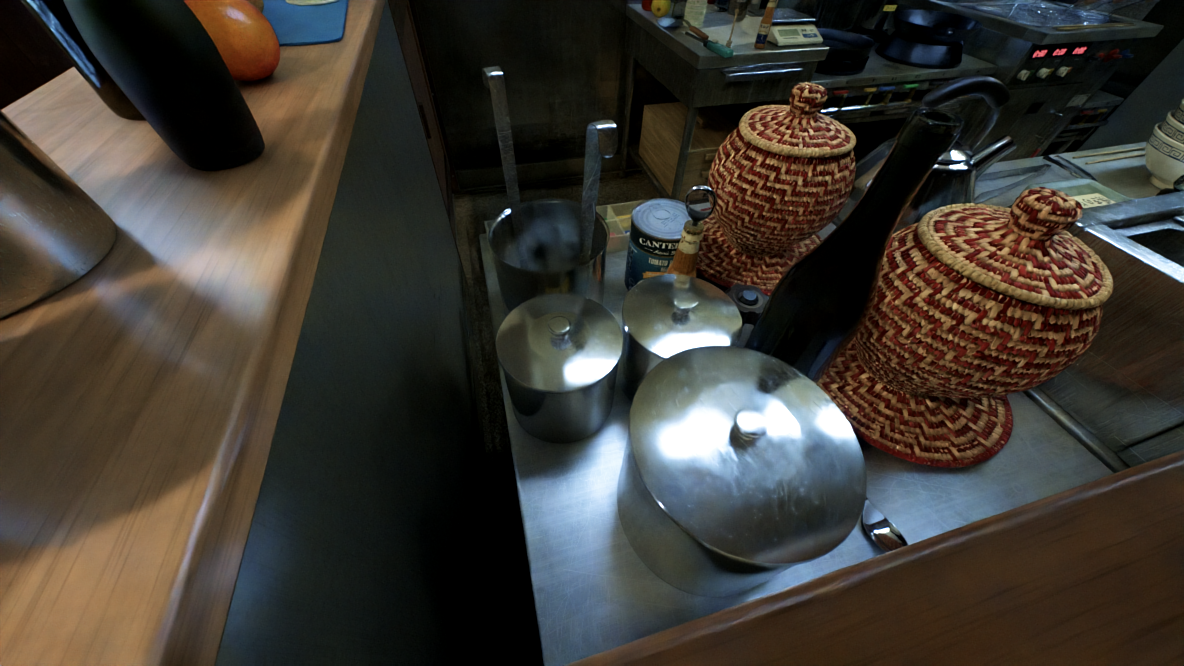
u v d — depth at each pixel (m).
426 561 0.478
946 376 0.360
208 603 0.137
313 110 0.371
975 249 0.339
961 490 0.402
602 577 0.347
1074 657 0.121
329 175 0.319
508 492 1.167
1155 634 0.125
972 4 1.957
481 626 0.719
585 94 2.047
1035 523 0.146
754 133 0.495
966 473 0.414
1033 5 1.937
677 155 1.765
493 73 0.395
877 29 1.947
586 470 0.408
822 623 0.126
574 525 0.374
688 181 1.802
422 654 0.409
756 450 0.269
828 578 0.135
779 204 0.492
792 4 1.730
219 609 0.141
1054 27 1.647
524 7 1.724
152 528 0.139
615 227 0.655
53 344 0.190
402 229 0.684
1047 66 1.749
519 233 0.514
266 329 0.201
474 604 0.695
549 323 0.368
